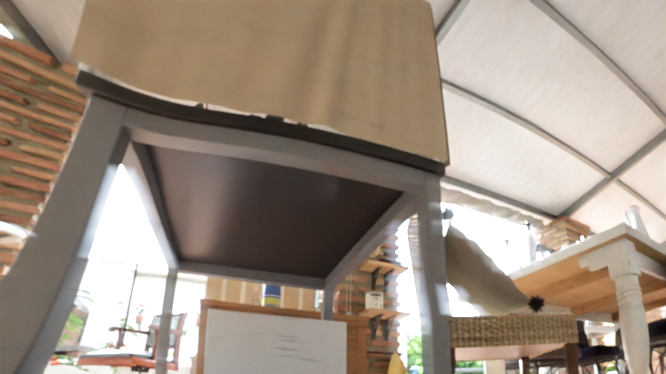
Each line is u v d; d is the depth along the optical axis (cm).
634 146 304.4
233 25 60.7
